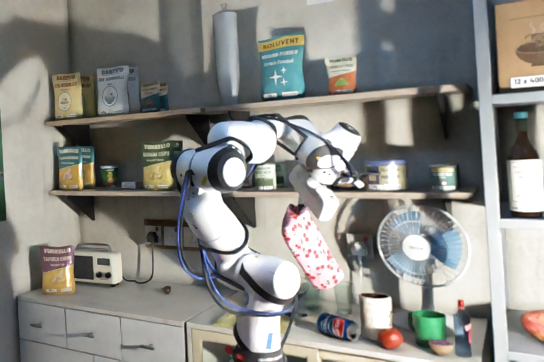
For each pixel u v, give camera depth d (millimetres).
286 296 1450
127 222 2780
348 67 1961
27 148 2673
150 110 2424
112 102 2545
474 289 1939
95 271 2648
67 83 2712
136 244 2751
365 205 2137
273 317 1498
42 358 2469
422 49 2014
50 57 2838
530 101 1497
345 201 2179
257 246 2391
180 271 2612
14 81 2626
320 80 2223
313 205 1744
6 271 2526
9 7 2625
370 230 2129
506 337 1527
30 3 2741
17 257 2584
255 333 1506
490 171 1539
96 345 2291
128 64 2754
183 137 2586
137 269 2751
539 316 1566
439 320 1669
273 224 2348
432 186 1825
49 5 2853
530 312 1596
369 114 2121
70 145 2929
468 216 1944
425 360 1599
